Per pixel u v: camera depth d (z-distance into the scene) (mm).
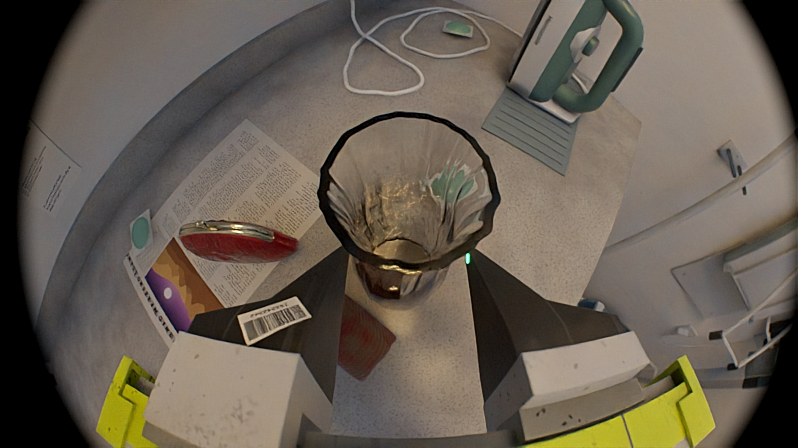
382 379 245
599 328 62
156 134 287
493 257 300
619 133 400
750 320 312
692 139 350
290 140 339
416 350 258
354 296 274
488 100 390
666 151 420
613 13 216
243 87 374
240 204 300
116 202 271
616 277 818
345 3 412
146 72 225
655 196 512
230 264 273
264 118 351
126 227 271
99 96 172
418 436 224
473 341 265
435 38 445
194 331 56
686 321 631
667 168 442
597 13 231
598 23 244
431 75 402
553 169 350
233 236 201
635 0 264
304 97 369
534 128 372
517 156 354
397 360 253
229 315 63
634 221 613
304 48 416
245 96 367
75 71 112
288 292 77
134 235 249
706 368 619
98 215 243
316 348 65
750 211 283
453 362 256
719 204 360
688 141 361
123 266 250
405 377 247
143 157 285
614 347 53
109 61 158
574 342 59
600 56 403
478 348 89
